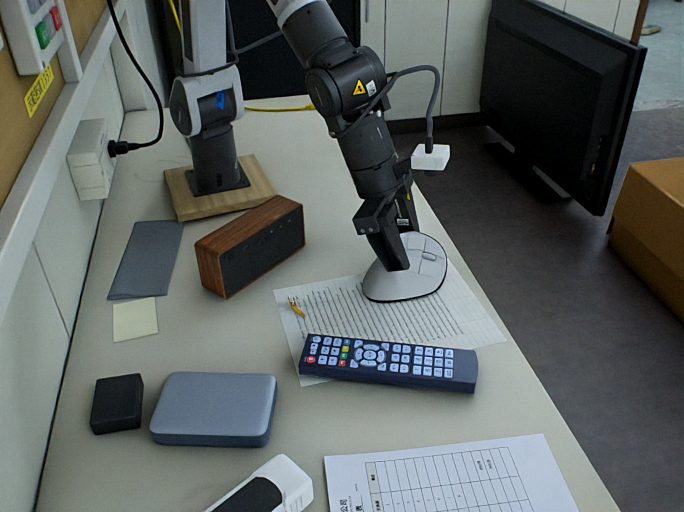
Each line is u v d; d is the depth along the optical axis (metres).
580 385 1.692
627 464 1.477
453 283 0.760
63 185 0.750
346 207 0.915
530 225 2.375
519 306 1.977
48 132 0.586
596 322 1.906
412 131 3.101
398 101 2.995
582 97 2.171
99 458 0.554
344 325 0.699
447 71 2.957
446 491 0.521
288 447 0.562
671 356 1.777
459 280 0.764
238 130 1.157
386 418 0.588
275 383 0.602
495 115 2.908
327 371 0.619
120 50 1.179
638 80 1.998
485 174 2.727
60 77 0.689
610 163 2.175
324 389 0.620
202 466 0.546
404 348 0.635
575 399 1.651
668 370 1.731
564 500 0.511
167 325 0.703
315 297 0.741
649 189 1.965
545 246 2.255
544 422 0.580
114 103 1.158
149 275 0.779
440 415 0.590
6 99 0.509
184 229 0.872
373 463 0.544
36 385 0.571
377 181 0.668
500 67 2.709
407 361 0.620
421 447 0.560
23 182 0.502
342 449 0.559
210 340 0.682
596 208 2.284
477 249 2.246
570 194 2.431
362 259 0.805
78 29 0.806
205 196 0.915
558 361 1.771
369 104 0.664
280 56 2.062
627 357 1.778
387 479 0.531
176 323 0.706
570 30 2.235
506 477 0.531
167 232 0.861
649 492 1.412
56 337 0.648
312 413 0.595
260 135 1.136
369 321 0.704
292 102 1.270
